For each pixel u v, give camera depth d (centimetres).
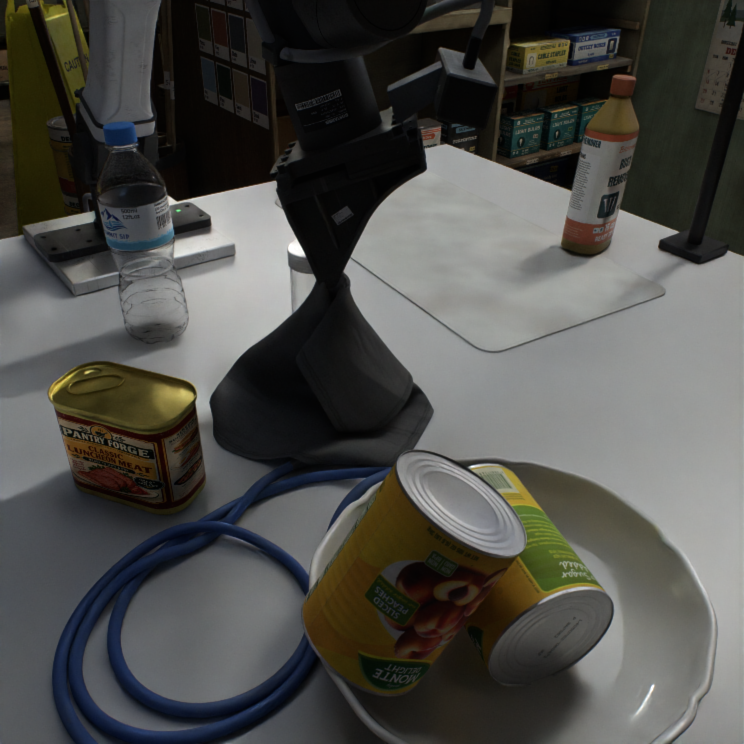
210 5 174.8
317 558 44.2
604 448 61.1
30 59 241.3
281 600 47.8
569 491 50.9
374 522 36.6
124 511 54.2
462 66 46.5
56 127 210.8
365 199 51.8
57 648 43.7
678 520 54.3
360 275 86.8
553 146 233.7
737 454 60.7
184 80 199.3
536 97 239.2
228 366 70.3
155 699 41.0
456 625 37.1
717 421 64.4
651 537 47.0
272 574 49.5
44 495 55.4
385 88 225.6
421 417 63.9
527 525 41.7
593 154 85.6
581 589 38.3
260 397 64.1
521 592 38.4
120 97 75.1
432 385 68.2
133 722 40.7
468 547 34.1
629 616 45.5
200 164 208.3
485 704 40.9
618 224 101.0
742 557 51.4
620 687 41.7
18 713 41.1
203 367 70.1
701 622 41.5
